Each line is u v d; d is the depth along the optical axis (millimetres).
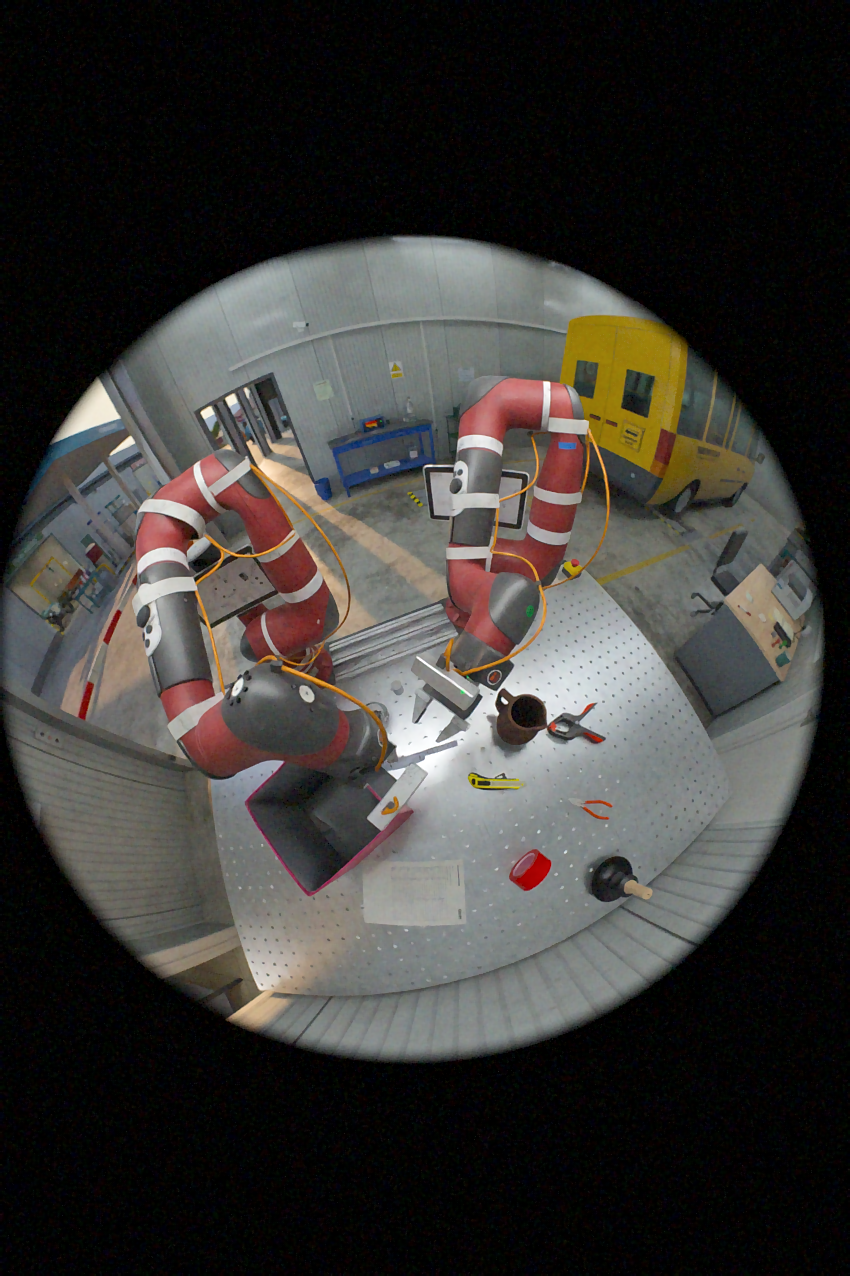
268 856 634
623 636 854
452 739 781
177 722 221
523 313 1856
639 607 1860
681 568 2017
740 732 744
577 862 510
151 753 1278
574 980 232
